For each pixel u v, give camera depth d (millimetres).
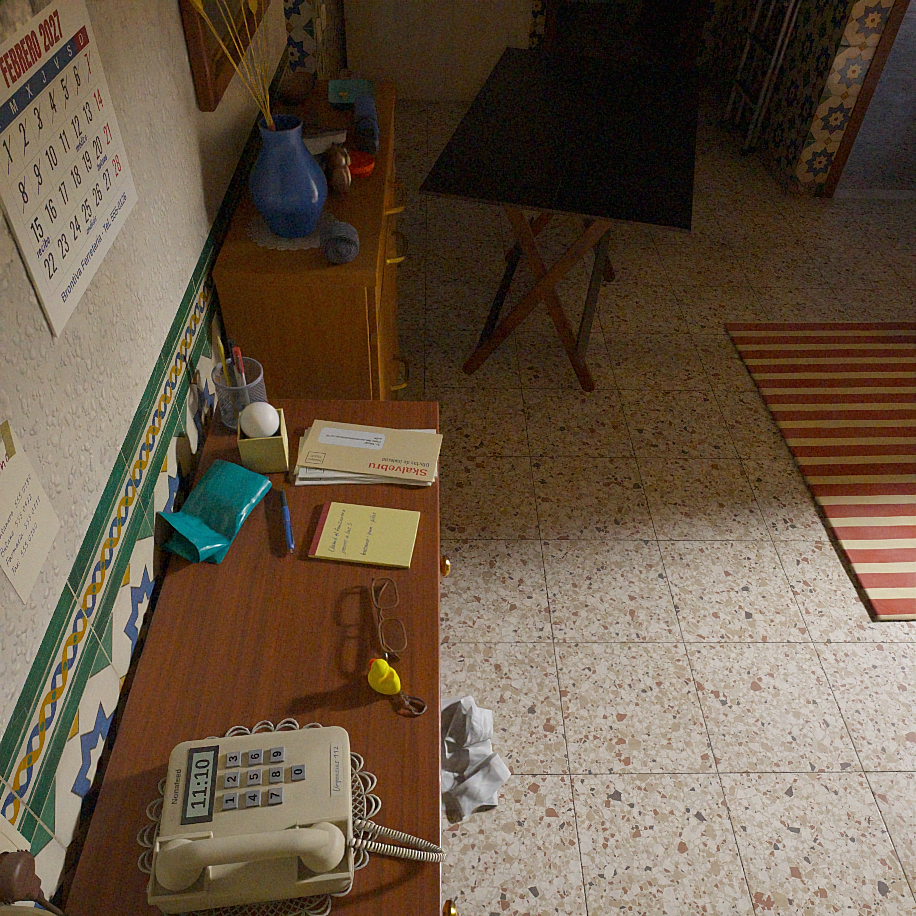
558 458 2403
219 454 1265
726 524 2235
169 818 822
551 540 2169
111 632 940
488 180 2074
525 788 1676
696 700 1839
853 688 1876
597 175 2120
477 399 2588
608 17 5712
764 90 3823
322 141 1437
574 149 2235
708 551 2162
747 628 1987
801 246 3400
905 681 1895
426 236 3342
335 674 992
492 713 1796
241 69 1563
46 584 777
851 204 3705
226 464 1196
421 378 2655
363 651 1018
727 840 1615
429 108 4356
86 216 848
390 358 1967
